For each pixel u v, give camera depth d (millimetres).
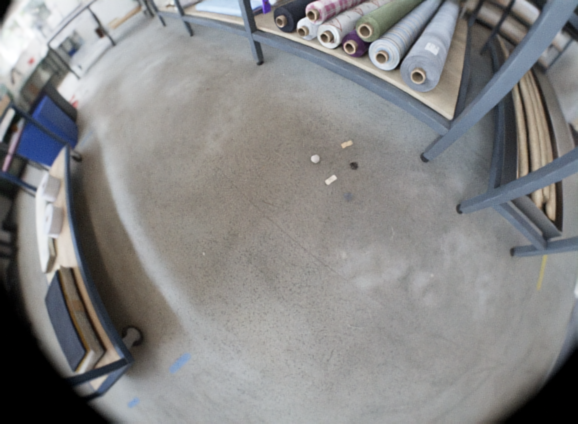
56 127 617
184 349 369
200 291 488
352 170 685
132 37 1697
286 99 859
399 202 620
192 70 1039
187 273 515
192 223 604
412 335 392
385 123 779
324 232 587
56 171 532
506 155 456
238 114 830
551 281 314
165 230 586
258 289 502
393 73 595
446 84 576
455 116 526
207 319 441
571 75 704
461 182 635
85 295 277
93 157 765
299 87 894
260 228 598
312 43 690
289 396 304
